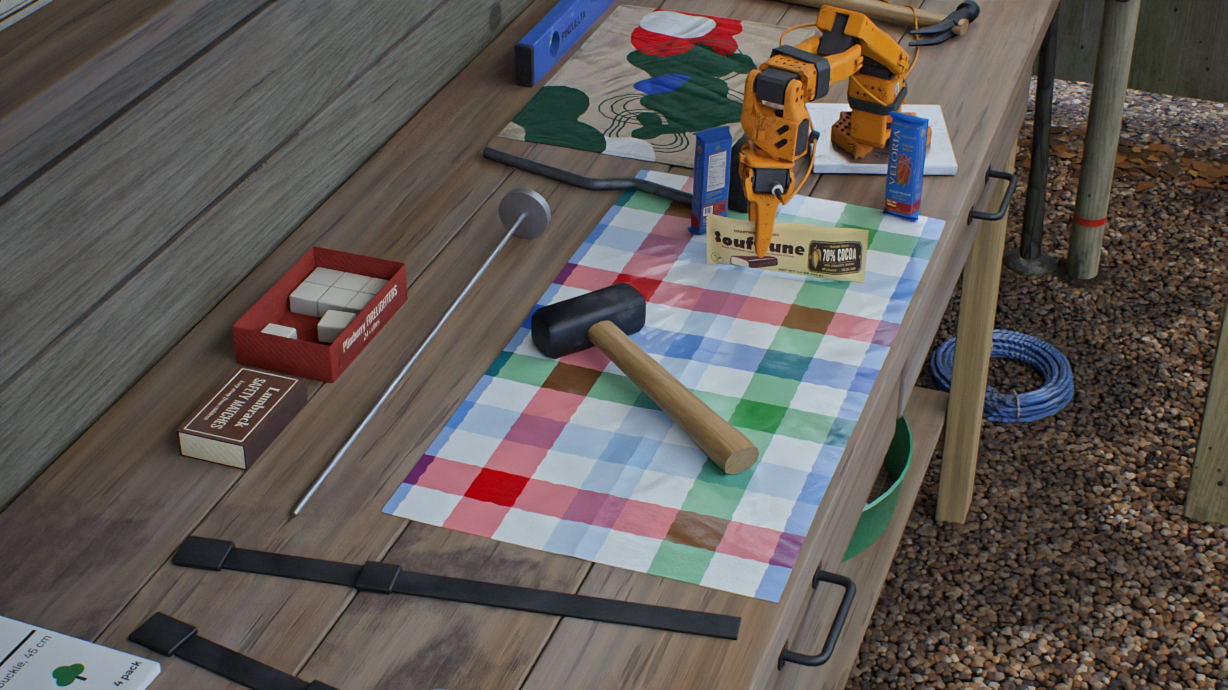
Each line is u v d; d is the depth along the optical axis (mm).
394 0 2133
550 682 1397
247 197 1895
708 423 1633
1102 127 3466
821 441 1657
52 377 1627
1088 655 2735
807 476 1613
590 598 1473
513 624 1453
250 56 1848
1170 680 2689
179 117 1745
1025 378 3345
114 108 1641
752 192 1835
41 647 1414
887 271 1907
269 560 1511
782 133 1819
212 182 1824
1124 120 4242
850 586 1632
